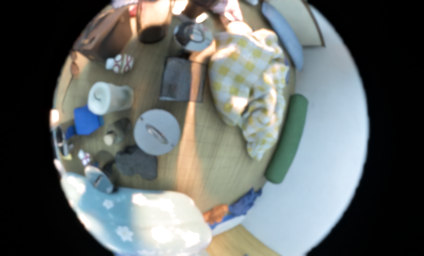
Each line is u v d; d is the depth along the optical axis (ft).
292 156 1.569
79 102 0.263
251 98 0.853
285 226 1.336
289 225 1.246
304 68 1.917
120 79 0.473
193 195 1.085
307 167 1.684
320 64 1.272
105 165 0.396
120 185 0.603
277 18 0.754
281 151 1.728
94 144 0.429
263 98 0.789
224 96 0.740
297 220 1.137
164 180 0.846
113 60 0.314
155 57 0.561
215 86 0.727
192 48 0.451
